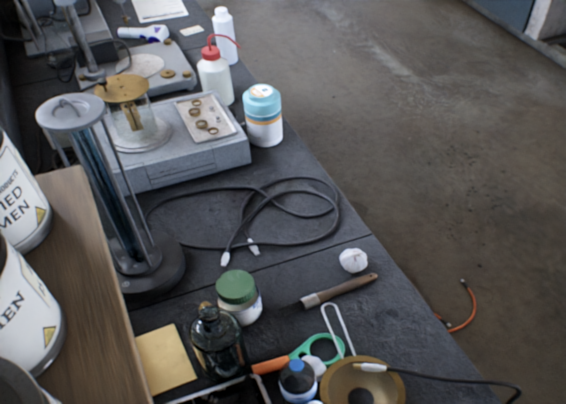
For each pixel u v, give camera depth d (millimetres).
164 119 1222
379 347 909
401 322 941
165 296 995
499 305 1909
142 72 1432
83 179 574
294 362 712
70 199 554
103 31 1452
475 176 2363
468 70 2932
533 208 2222
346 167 2432
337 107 2746
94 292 473
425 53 3065
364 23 3324
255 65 3041
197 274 1027
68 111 727
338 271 1020
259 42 3211
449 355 896
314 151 2516
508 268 2018
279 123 1244
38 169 1240
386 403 835
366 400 848
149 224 1120
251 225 1108
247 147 1183
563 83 2820
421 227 2170
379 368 834
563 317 1867
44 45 1602
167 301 987
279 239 1080
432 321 940
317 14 3423
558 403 1660
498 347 1798
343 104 2761
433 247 2097
